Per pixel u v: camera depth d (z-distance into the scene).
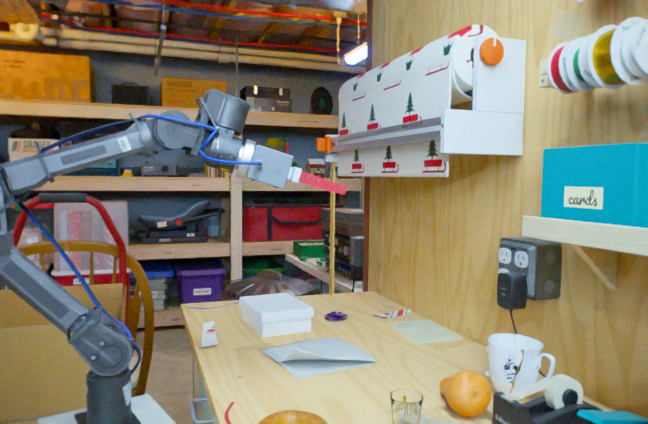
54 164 0.747
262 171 0.843
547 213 0.830
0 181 0.723
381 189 1.649
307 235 4.712
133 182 4.162
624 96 0.823
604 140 0.859
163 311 4.348
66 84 3.983
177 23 4.245
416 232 1.444
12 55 3.860
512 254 0.976
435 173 1.068
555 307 0.964
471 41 1.019
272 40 4.799
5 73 3.853
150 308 1.924
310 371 0.990
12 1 2.804
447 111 0.977
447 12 1.288
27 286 0.742
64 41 4.089
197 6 3.488
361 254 1.866
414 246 1.455
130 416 0.824
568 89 0.818
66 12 3.704
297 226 4.679
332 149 1.557
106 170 4.111
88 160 0.766
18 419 1.105
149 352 1.977
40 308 0.753
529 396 0.890
